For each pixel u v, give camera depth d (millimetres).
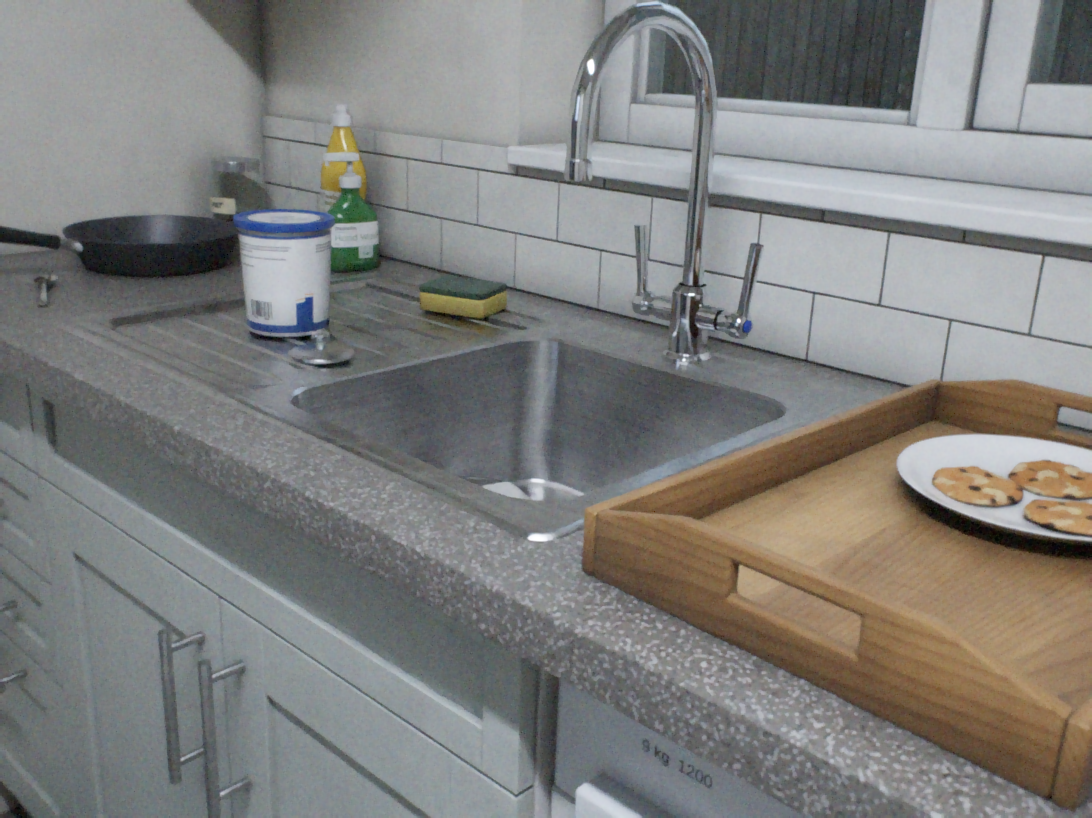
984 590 682
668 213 1288
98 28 1607
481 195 1502
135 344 1161
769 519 773
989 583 692
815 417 1010
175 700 1063
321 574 910
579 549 736
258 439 912
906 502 811
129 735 1279
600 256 1377
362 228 1554
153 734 1228
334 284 1475
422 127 1570
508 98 1441
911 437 950
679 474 752
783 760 547
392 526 760
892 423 942
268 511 853
